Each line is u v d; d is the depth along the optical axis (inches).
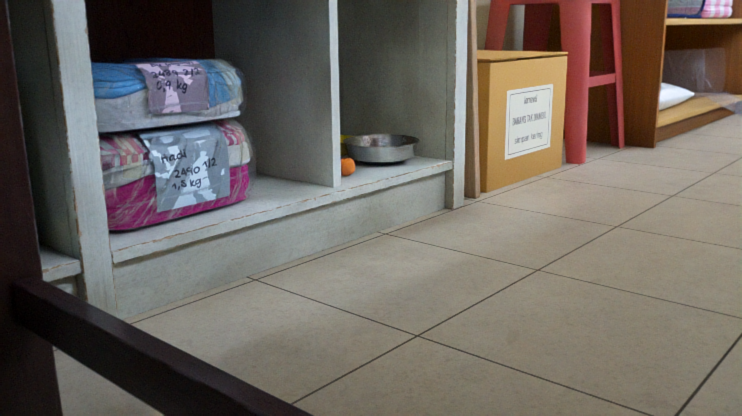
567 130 72.79
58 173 32.45
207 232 38.01
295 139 47.80
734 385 28.42
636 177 66.22
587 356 31.16
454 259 44.14
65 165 31.81
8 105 22.33
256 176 50.03
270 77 48.23
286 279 41.09
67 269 32.30
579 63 71.07
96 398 28.15
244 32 49.09
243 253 41.09
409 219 52.79
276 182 48.06
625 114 82.25
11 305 23.42
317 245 45.71
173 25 50.32
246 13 48.57
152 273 36.63
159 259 36.82
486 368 30.24
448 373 29.87
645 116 80.75
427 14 53.52
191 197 38.68
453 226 51.21
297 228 44.10
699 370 29.71
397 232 49.95
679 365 30.18
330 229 46.40
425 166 52.68
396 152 52.10
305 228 44.63
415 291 39.01
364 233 49.09
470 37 54.81
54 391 25.06
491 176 61.12
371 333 33.82
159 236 36.17
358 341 32.99
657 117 80.17
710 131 92.74
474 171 58.21
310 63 45.43
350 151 53.28
